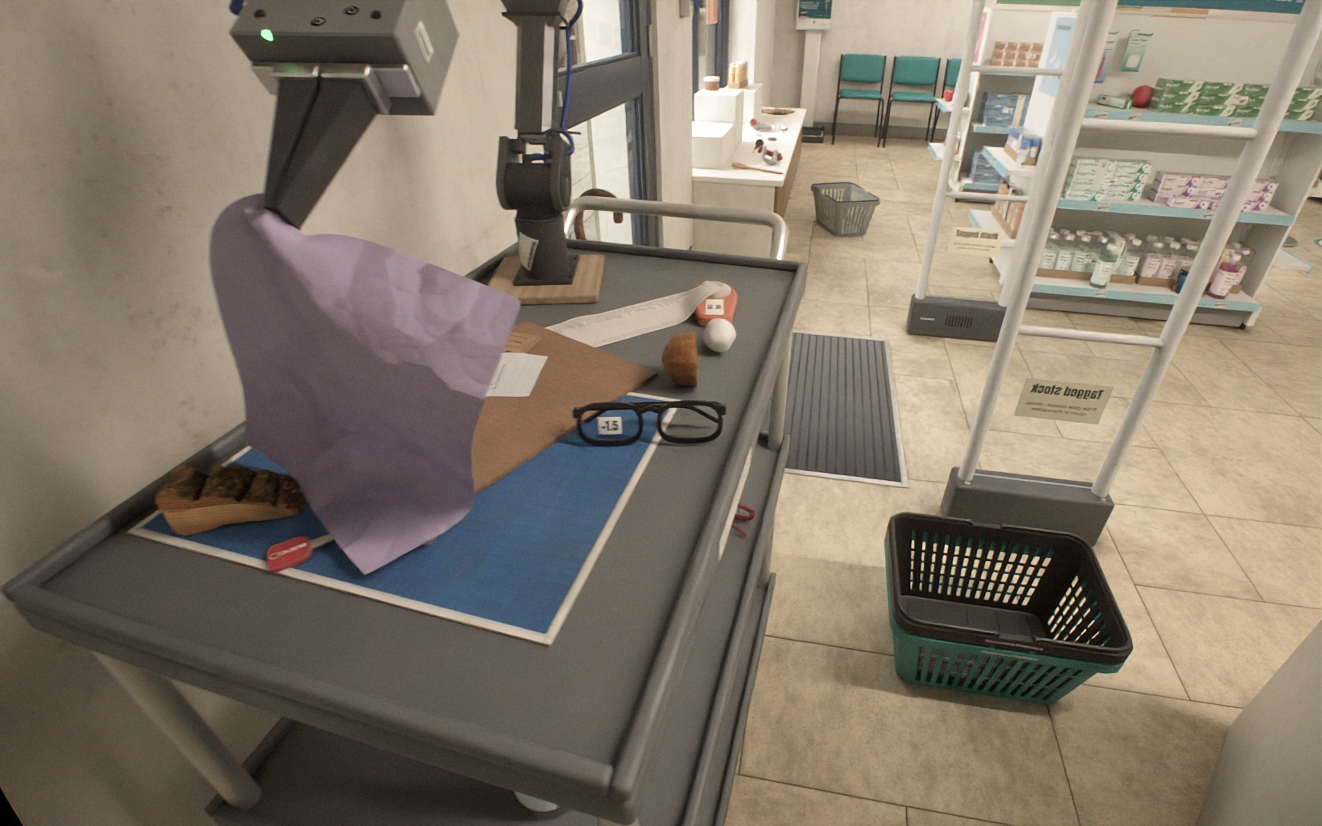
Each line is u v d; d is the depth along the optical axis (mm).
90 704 566
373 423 436
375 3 375
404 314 359
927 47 5917
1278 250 2581
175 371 621
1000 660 1170
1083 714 1229
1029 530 1316
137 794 617
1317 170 2398
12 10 443
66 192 508
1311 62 2393
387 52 374
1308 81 2428
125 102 545
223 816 557
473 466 515
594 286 822
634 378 639
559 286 821
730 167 3183
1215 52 2439
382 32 364
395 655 373
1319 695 849
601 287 849
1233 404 2206
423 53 400
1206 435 2042
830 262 3333
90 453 549
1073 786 1113
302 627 388
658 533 463
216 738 534
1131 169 2540
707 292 777
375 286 354
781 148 3610
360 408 420
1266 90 2331
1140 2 2412
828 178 4898
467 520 468
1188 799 1092
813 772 1133
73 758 551
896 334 2630
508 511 477
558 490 498
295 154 350
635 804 314
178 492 437
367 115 387
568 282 825
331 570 424
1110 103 2508
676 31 2427
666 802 590
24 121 470
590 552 443
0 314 471
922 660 1294
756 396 598
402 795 590
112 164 541
